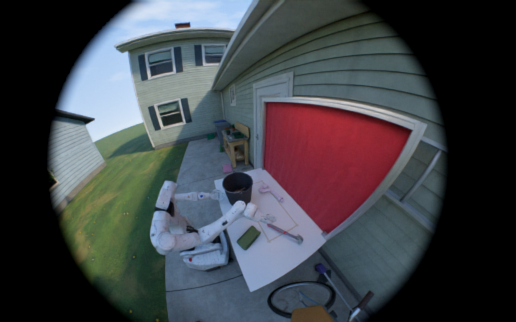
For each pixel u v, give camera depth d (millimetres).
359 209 385
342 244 723
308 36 516
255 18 444
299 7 247
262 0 258
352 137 409
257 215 615
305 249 601
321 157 633
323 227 693
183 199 868
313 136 655
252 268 529
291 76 908
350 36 267
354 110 332
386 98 285
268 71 1223
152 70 3513
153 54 2358
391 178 235
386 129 241
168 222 435
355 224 613
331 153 556
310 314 207
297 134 788
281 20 403
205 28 2254
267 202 1033
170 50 2595
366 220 519
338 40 350
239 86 2360
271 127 1110
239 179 1109
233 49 1001
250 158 2985
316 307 246
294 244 650
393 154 231
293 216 869
